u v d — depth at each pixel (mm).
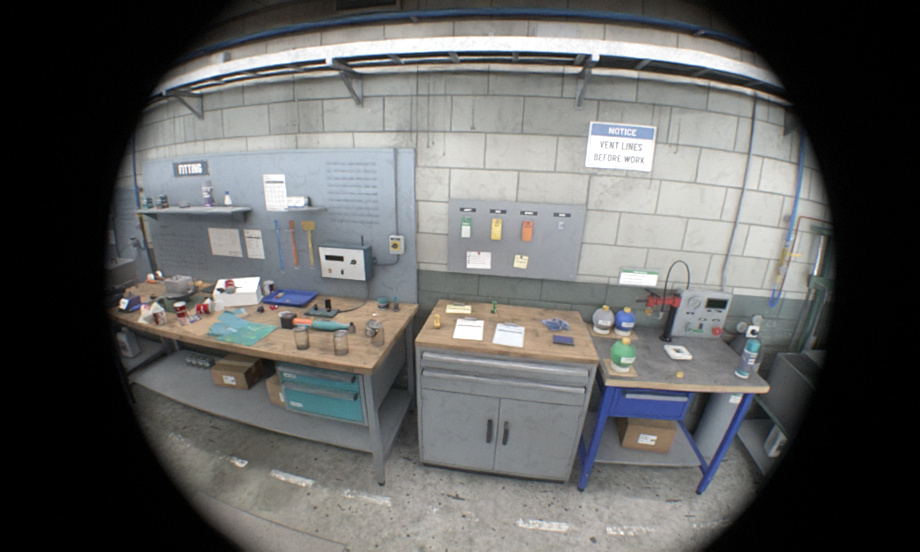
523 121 1706
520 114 1697
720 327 1803
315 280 2183
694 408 2115
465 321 1808
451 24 1593
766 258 1729
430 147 1818
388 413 2121
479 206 1864
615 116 1630
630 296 1929
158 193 2160
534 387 1550
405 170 1860
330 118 1839
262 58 1475
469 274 2031
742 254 1747
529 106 1678
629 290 1918
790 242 1673
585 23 1503
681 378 1451
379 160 1862
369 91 1762
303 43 1714
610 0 1445
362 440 1884
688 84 1519
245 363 2281
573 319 1890
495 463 1789
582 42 1282
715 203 1686
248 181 2020
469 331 1699
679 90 1536
